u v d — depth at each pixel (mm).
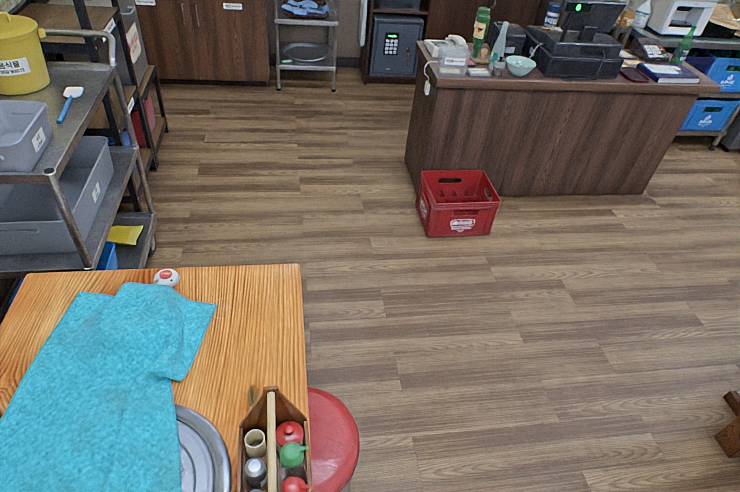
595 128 2737
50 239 1532
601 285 2494
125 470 928
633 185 3075
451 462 1747
